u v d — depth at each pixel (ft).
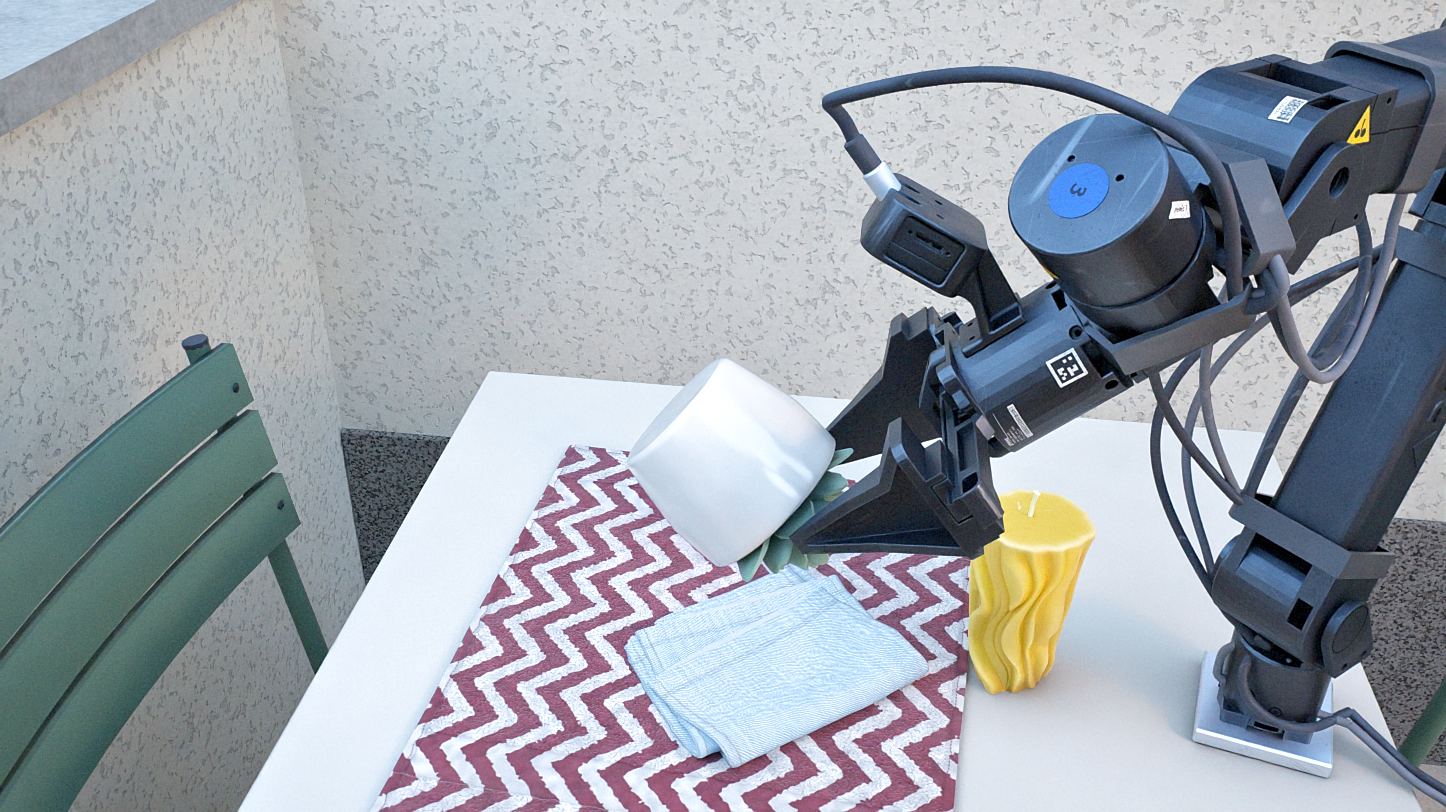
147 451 3.317
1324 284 2.417
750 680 2.780
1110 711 2.778
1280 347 5.017
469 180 5.109
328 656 2.893
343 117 5.042
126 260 4.025
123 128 3.953
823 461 1.916
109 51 3.767
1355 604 2.416
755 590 3.057
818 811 2.519
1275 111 1.700
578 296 5.312
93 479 3.134
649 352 5.404
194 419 3.480
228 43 4.540
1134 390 5.196
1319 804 2.567
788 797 2.548
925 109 4.722
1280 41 4.437
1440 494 5.254
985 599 2.692
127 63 3.861
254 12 4.708
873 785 2.577
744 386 1.918
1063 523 2.648
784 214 5.006
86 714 3.067
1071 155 1.628
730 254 5.124
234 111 4.621
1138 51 4.517
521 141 4.995
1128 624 3.018
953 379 1.794
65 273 3.725
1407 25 4.357
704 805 2.528
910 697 2.787
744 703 2.707
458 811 2.508
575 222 5.142
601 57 4.782
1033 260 4.968
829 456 1.930
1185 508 3.412
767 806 2.528
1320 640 2.467
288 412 5.254
